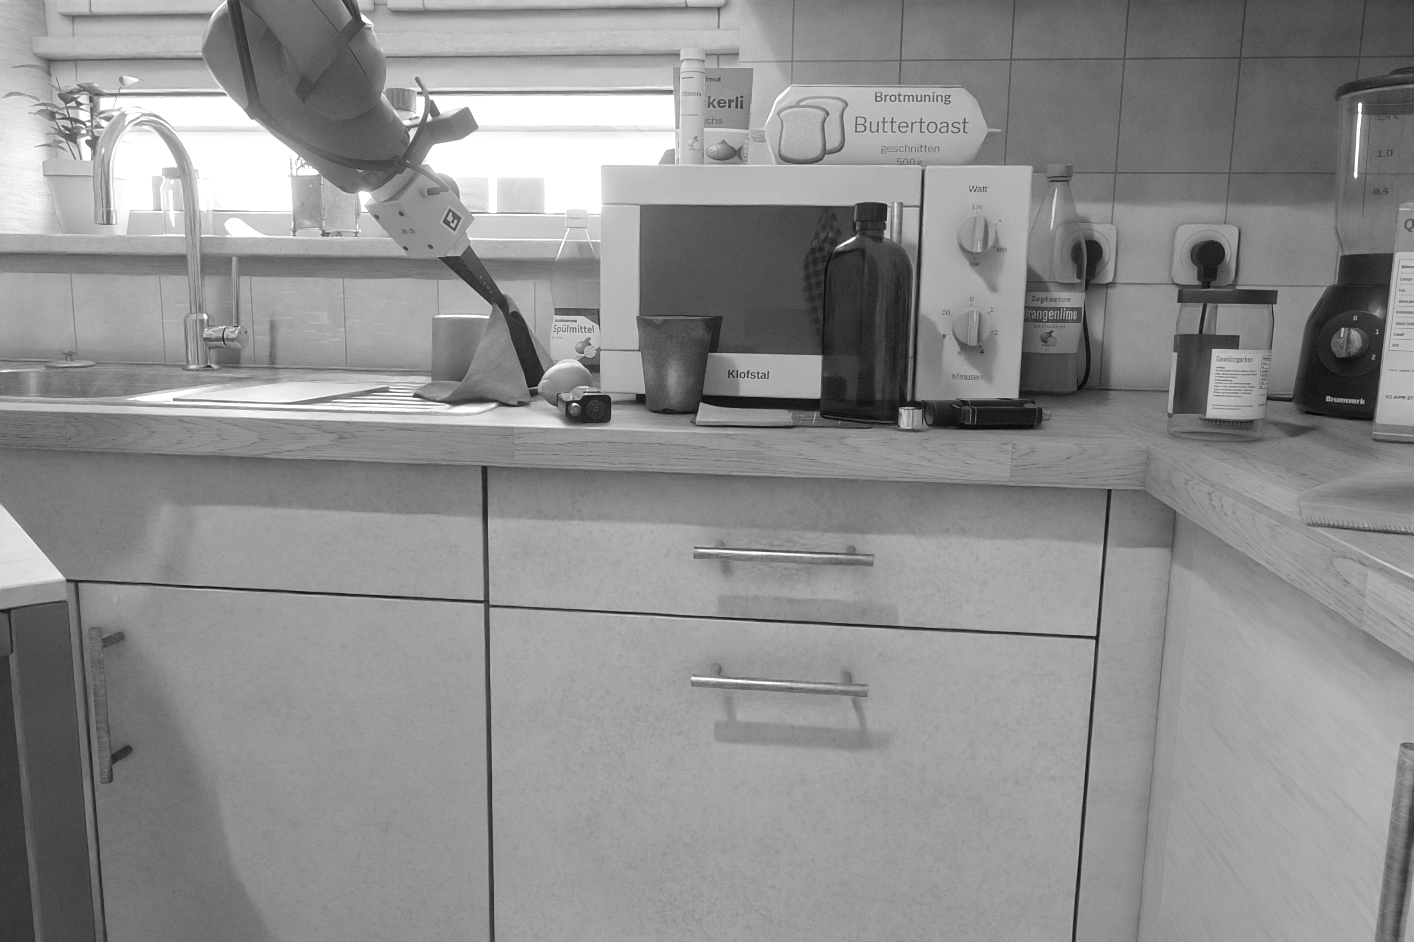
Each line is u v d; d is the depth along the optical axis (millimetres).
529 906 1148
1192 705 933
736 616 1069
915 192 1143
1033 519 1019
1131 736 1043
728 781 1098
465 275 1257
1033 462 973
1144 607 1021
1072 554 1019
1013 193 1131
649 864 1124
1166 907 983
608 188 1181
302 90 1015
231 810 1173
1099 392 1504
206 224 1858
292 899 1182
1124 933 1075
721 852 1112
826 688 1024
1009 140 1507
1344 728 658
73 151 1866
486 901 1154
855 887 1100
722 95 1403
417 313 1650
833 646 1062
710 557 1018
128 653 1158
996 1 1480
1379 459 899
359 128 1085
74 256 1711
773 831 1101
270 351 1689
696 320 1119
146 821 1189
